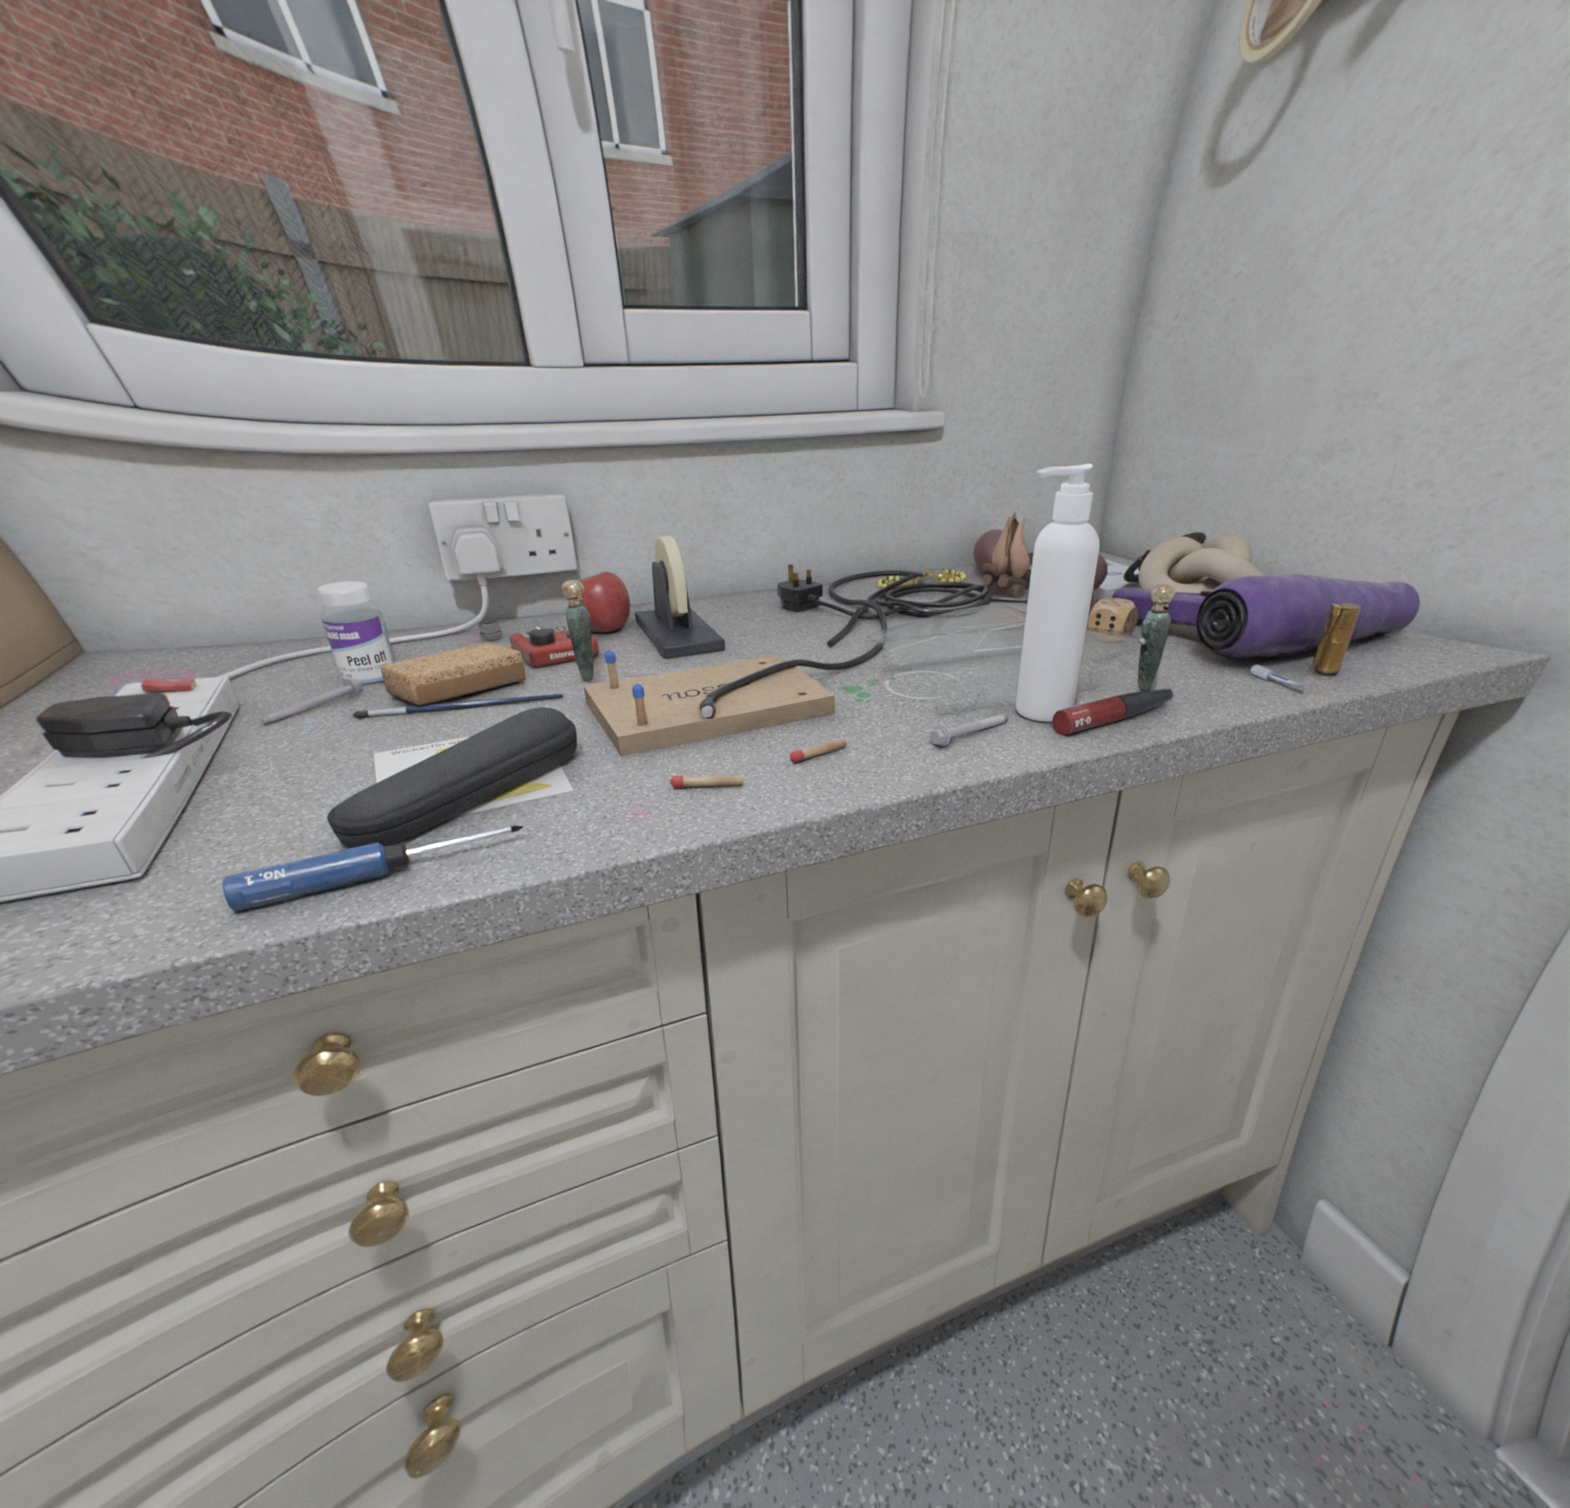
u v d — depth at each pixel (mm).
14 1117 516
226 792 633
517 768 620
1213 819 835
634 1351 826
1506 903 919
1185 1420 1091
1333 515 991
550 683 833
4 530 863
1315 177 982
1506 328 855
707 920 635
